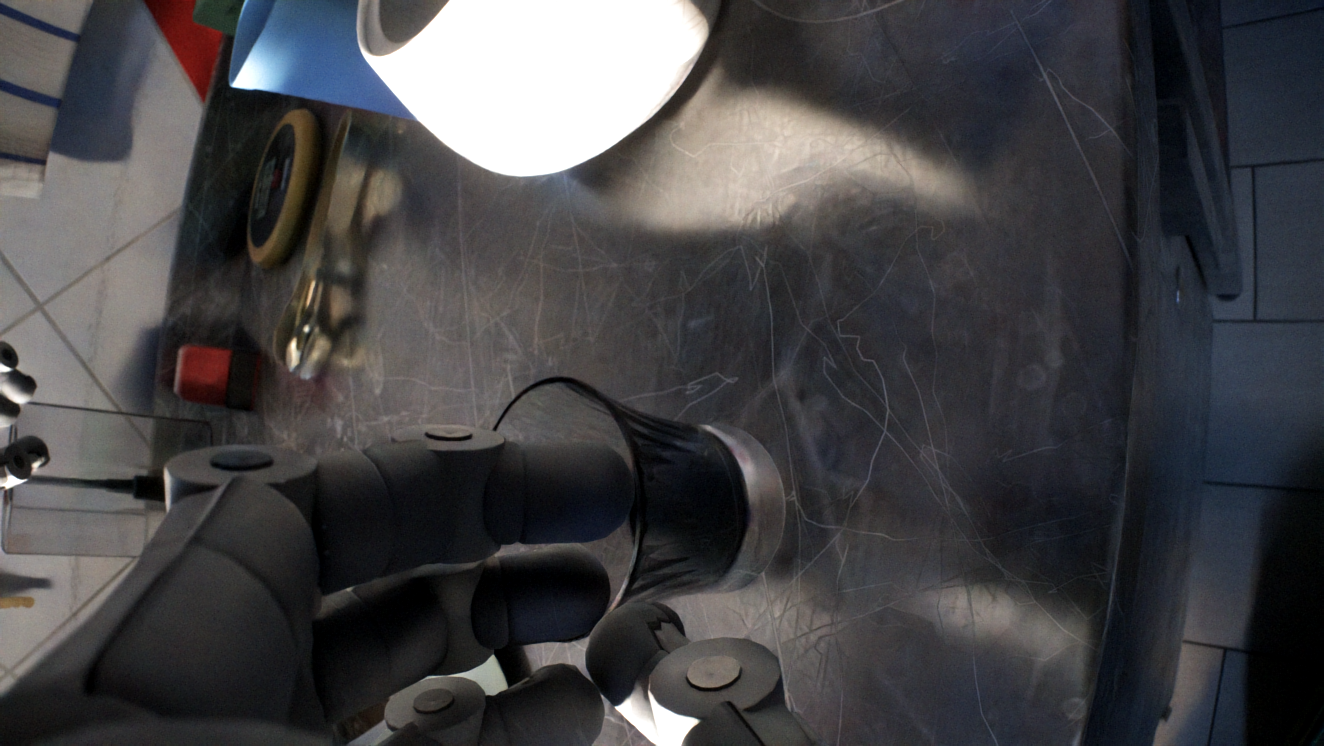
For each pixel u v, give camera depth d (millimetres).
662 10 164
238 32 306
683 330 222
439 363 319
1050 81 153
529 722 103
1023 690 142
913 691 159
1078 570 139
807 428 189
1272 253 764
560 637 109
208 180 544
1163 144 312
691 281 223
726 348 210
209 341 553
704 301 218
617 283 245
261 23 314
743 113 216
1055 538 143
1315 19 744
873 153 184
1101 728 146
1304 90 748
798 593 184
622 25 189
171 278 529
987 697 147
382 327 364
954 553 158
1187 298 521
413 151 367
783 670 184
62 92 416
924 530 164
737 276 211
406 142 375
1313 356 723
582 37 189
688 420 217
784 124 205
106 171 501
